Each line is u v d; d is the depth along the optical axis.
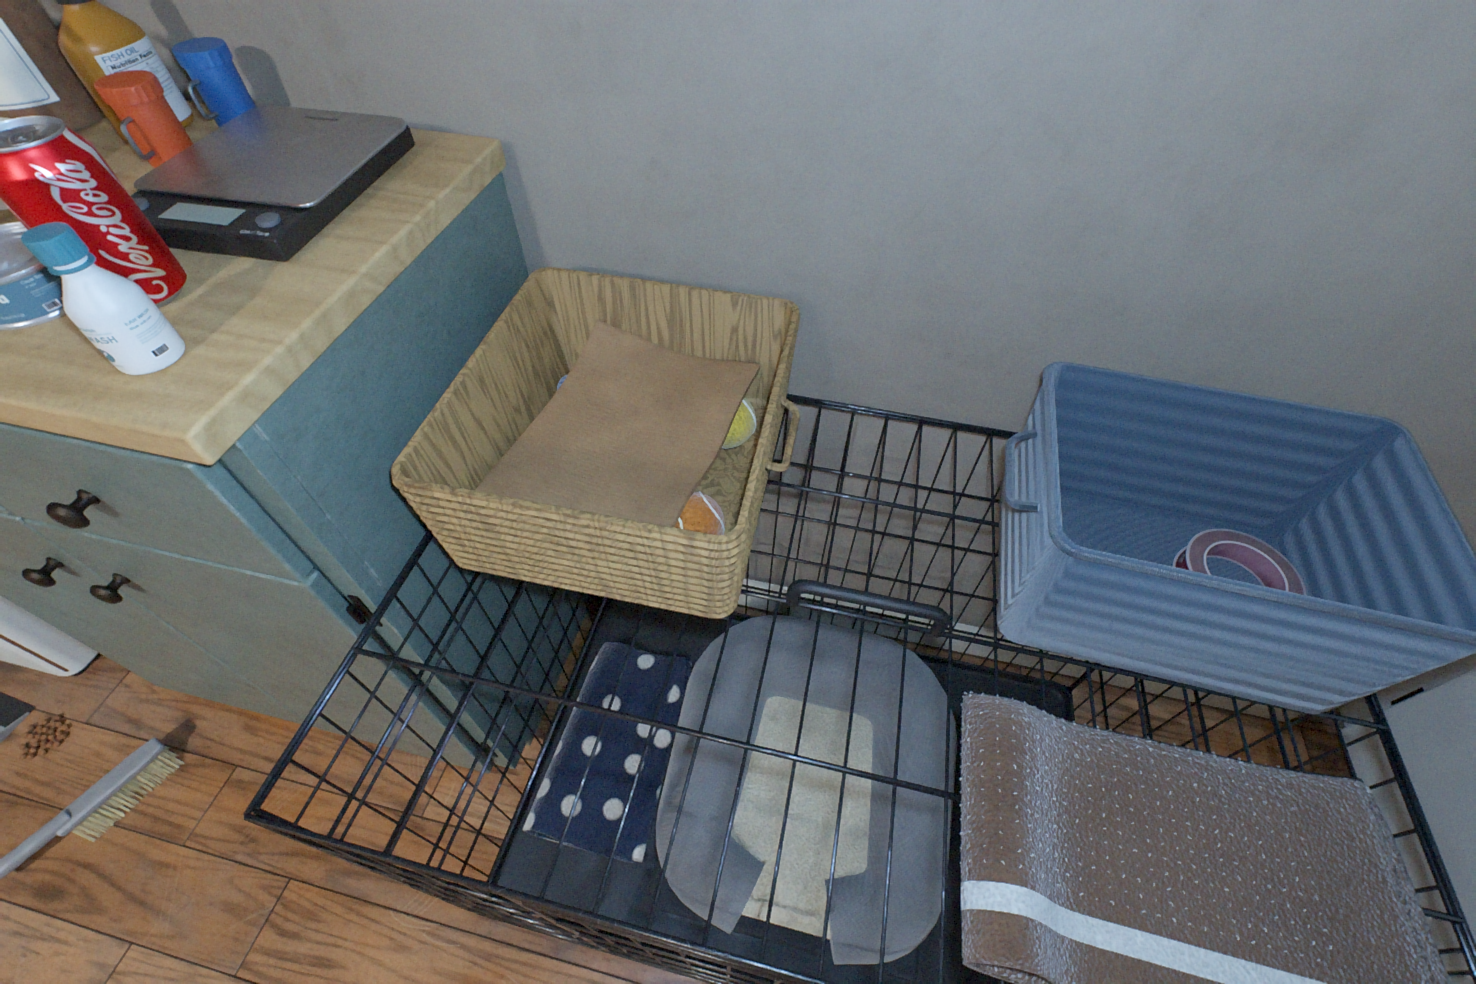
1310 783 0.524
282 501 0.509
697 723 1.041
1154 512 0.709
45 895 1.014
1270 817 0.505
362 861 0.605
